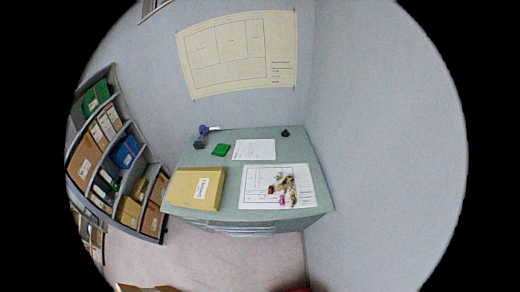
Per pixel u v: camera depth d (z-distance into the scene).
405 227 0.147
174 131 1.040
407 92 0.138
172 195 0.561
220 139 0.983
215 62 0.646
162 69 0.573
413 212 0.134
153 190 1.125
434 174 0.082
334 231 0.567
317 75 0.663
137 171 1.082
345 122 0.482
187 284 0.707
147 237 0.782
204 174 0.662
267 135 0.993
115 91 0.451
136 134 0.921
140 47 0.326
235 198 0.643
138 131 0.900
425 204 0.098
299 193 0.652
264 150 0.876
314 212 0.572
